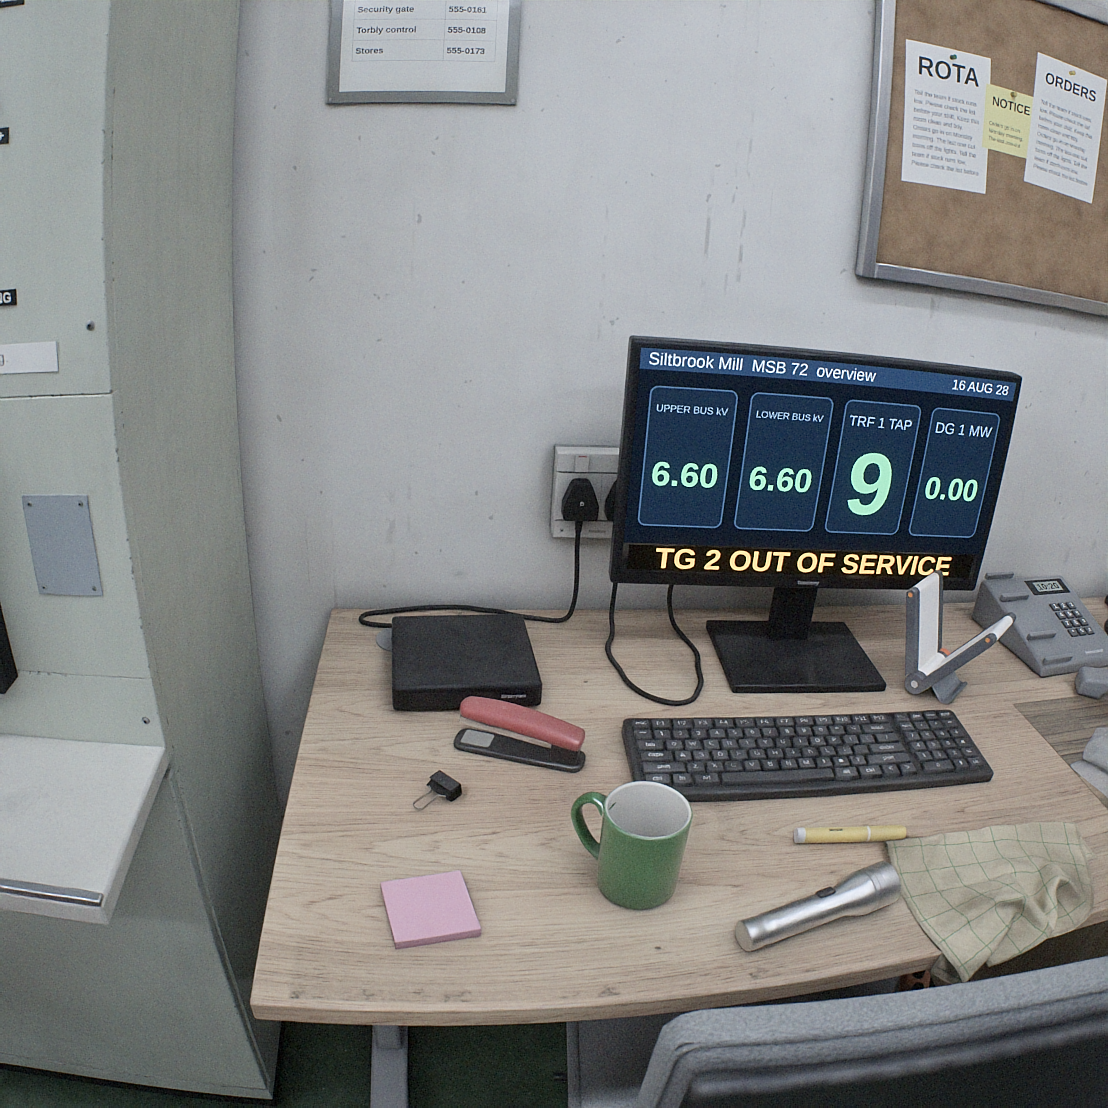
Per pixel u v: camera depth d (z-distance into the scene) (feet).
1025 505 4.312
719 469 3.458
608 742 3.192
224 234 3.217
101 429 2.180
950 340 3.894
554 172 3.424
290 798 2.760
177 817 2.720
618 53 3.244
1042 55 3.291
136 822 2.260
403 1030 4.176
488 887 2.457
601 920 2.353
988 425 3.421
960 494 3.542
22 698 2.478
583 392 3.815
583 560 4.139
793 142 3.458
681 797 2.439
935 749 3.075
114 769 2.447
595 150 3.403
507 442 3.868
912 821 2.772
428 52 3.148
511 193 3.441
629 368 3.297
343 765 2.956
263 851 4.005
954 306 3.827
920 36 3.242
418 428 3.798
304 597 4.057
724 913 2.386
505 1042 4.286
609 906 2.408
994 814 2.784
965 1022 1.439
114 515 2.281
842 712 3.428
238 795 3.570
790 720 3.226
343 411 3.728
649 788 2.499
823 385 3.334
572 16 3.163
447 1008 2.018
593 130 3.368
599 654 3.800
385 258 3.490
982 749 3.170
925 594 3.525
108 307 2.070
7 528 2.252
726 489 3.493
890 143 3.439
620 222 3.536
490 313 3.633
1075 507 4.361
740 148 3.452
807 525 3.570
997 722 3.352
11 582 2.319
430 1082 3.981
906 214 3.577
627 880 2.344
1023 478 4.244
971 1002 1.438
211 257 3.058
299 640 4.145
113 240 2.052
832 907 2.280
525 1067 4.127
